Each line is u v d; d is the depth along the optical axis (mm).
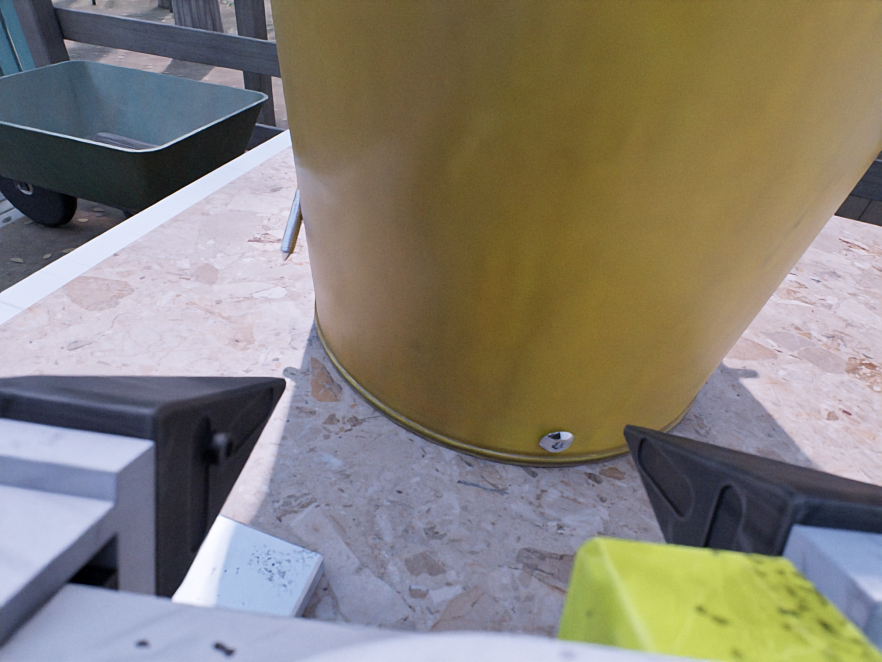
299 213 255
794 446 270
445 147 147
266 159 491
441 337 199
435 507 221
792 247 177
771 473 78
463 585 196
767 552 70
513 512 223
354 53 146
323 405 258
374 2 132
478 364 201
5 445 59
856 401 304
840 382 317
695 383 233
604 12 112
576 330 180
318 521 210
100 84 1814
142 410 64
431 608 188
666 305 174
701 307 180
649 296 170
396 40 135
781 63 118
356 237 195
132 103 1809
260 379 114
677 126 128
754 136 131
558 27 117
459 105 137
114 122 1850
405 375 227
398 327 209
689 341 194
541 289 169
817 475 82
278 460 230
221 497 91
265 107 2261
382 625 182
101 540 56
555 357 191
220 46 1857
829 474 85
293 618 50
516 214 152
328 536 205
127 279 320
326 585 190
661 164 136
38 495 57
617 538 218
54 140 1303
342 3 140
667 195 143
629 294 168
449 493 227
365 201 179
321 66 161
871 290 415
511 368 198
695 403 288
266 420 112
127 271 326
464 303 183
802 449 269
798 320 367
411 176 159
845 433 282
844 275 430
